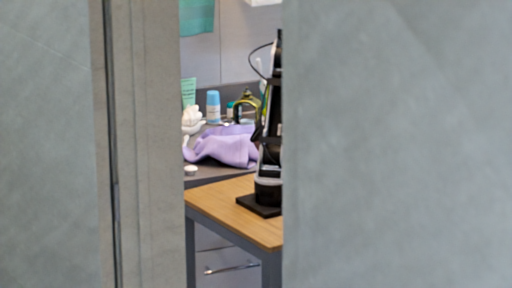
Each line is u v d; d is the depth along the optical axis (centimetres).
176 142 343.8
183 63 462.2
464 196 169.5
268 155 389.8
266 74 473.6
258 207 390.7
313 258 213.3
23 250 384.4
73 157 347.3
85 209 347.4
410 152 180.5
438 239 176.9
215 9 460.2
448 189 172.8
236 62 468.5
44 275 376.0
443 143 172.4
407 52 177.5
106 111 335.6
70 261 360.6
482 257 167.6
